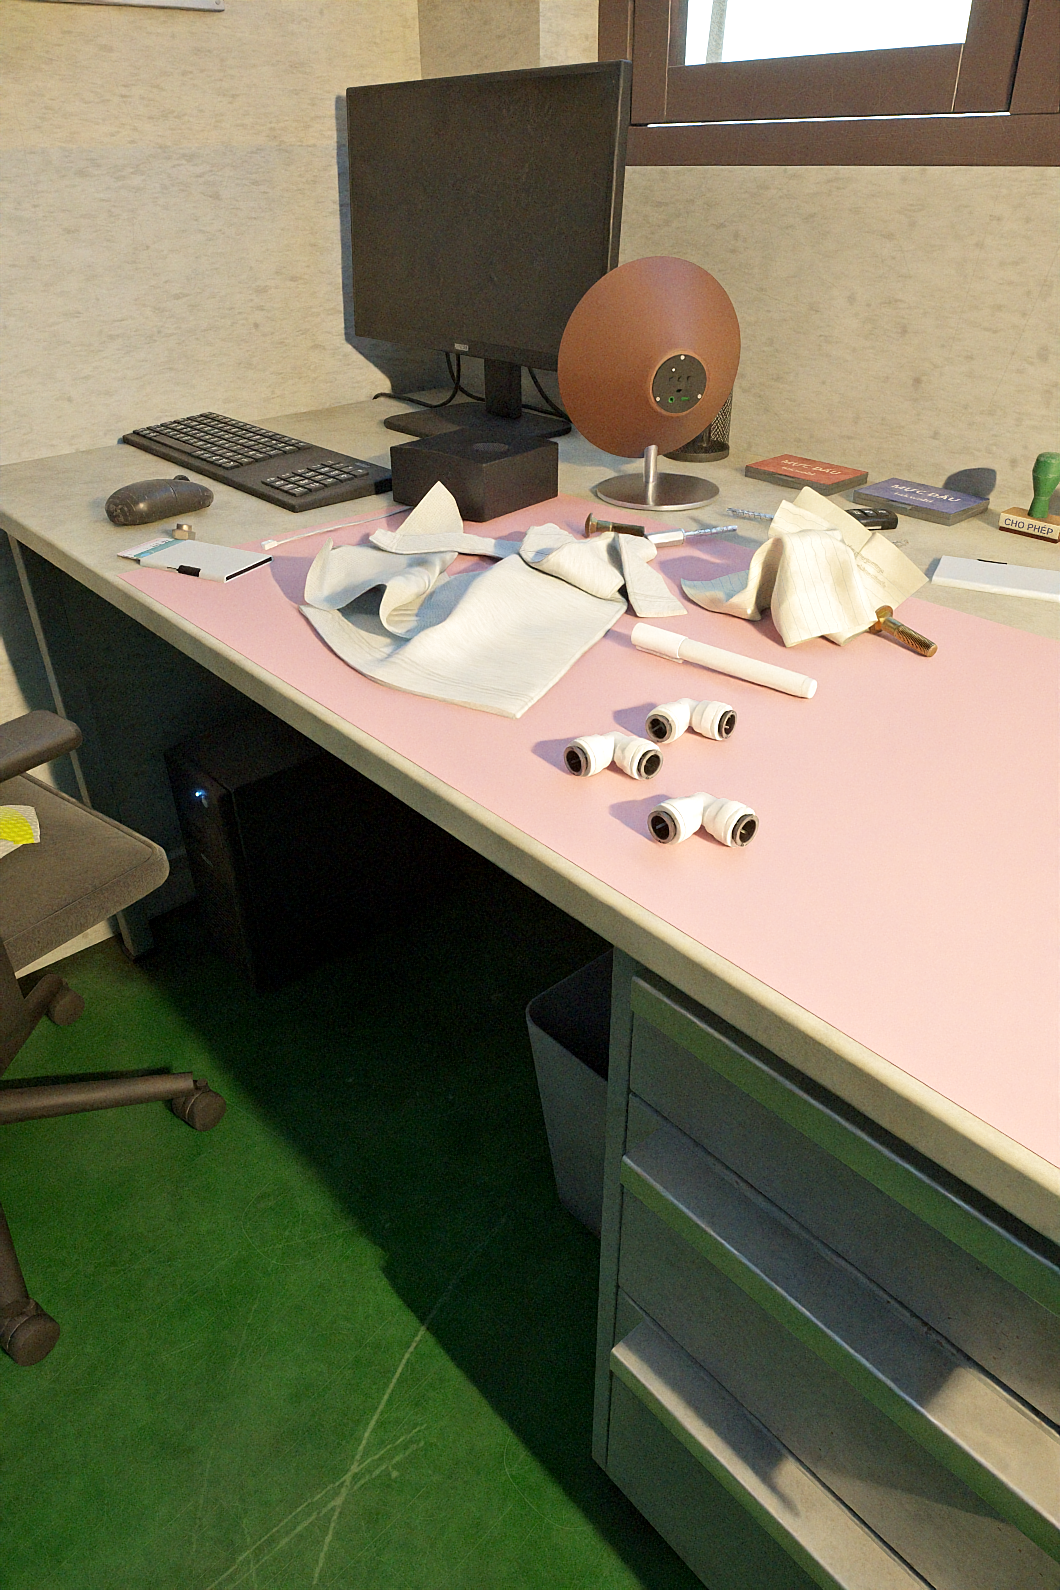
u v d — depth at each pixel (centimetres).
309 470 111.7
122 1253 115.9
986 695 67.5
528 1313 109.5
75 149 118.2
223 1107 131.2
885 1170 43.7
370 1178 124.3
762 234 112.2
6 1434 99.2
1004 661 72.0
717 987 45.6
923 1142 39.5
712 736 62.1
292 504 103.8
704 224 117.1
